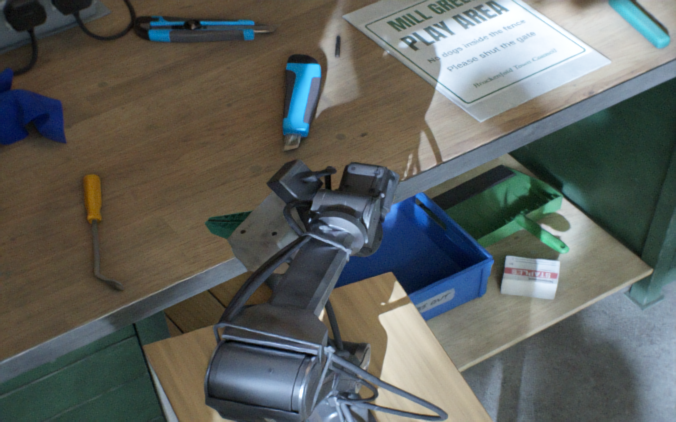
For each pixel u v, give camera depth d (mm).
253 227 1417
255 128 1728
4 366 1485
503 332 2371
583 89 1767
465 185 2620
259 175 1669
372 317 1569
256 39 1852
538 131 1747
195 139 1717
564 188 2609
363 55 1824
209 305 2376
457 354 2340
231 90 1780
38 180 1671
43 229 1614
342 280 2455
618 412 2413
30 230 1613
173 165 1685
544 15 1875
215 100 1767
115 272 1564
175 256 1579
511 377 2471
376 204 1305
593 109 1784
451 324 2386
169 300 1568
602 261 2480
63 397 1666
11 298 1540
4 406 1608
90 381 1672
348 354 1212
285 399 1074
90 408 1723
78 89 1788
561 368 2483
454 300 2385
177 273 1561
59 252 1588
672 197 2279
